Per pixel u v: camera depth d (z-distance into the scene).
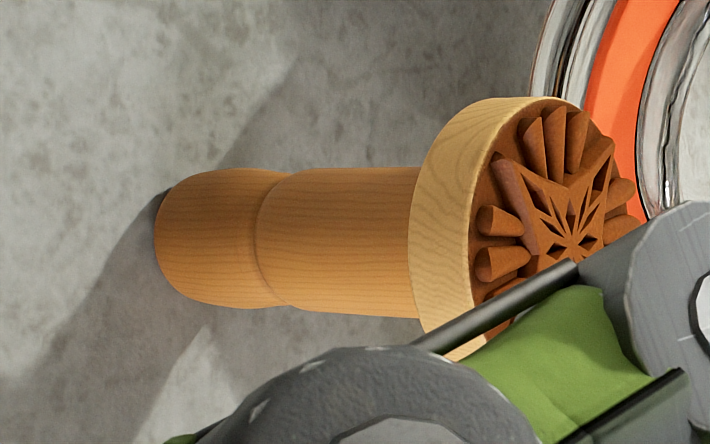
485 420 0.094
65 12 0.219
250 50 0.252
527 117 0.201
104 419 0.228
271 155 0.257
